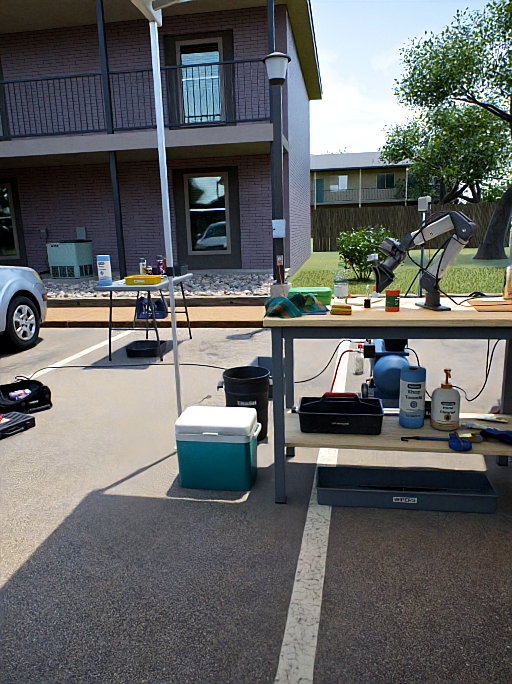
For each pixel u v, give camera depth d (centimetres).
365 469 244.7
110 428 328.9
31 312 568.7
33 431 328.2
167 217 263.7
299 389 394.7
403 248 224.8
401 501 223.9
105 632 161.5
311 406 248.1
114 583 183.9
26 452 296.9
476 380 402.6
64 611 171.1
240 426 237.1
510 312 209.1
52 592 180.3
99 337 614.5
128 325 669.4
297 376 429.0
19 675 146.8
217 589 179.1
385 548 198.6
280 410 222.8
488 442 224.2
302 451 286.2
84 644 157.1
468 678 141.1
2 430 316.4
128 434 318.3
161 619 166.1
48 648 156.0
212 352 521.7
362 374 428.6
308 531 211.3
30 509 235.2
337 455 279.9
